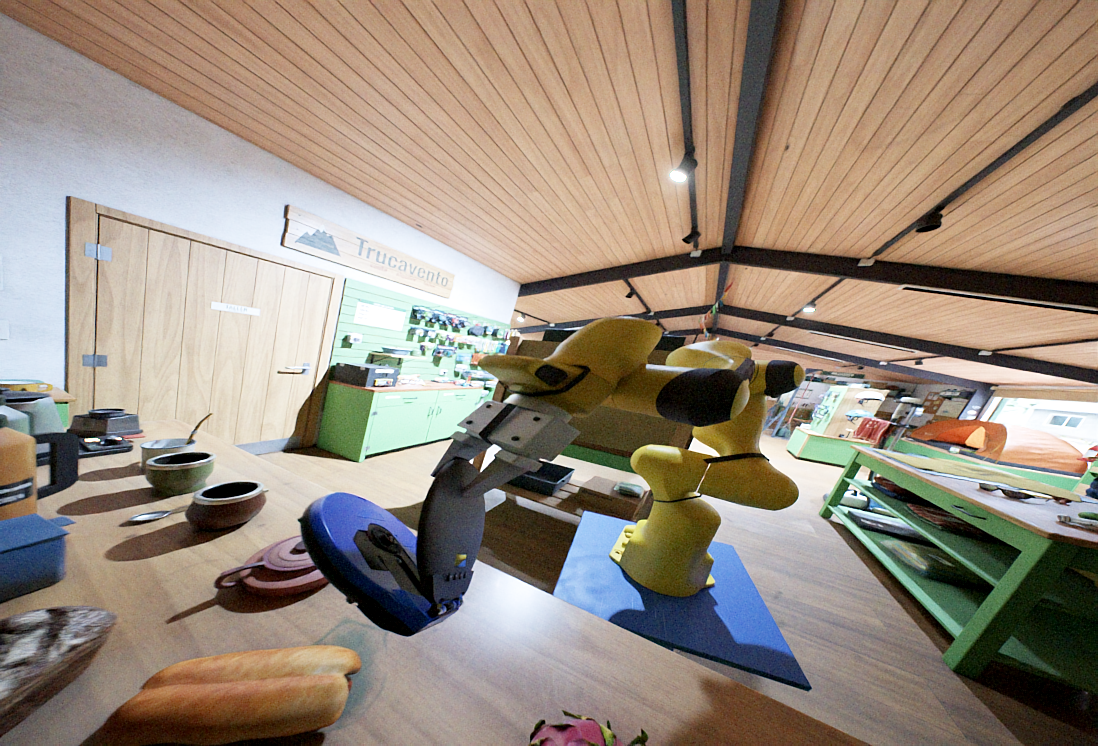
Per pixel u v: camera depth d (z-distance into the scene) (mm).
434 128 1494
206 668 243
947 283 2275
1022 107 1132
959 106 1185
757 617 500
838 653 1033
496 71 1230
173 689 227
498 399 1612
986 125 1226
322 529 177
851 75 1179
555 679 295
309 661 256
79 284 1299
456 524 210
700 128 1532
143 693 223
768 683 900
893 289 2855
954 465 1767
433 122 1460
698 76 1270
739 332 7017
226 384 1830
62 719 226
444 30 1084
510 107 1391
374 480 1932
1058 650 1035
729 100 1384
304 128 1476
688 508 531
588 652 327
